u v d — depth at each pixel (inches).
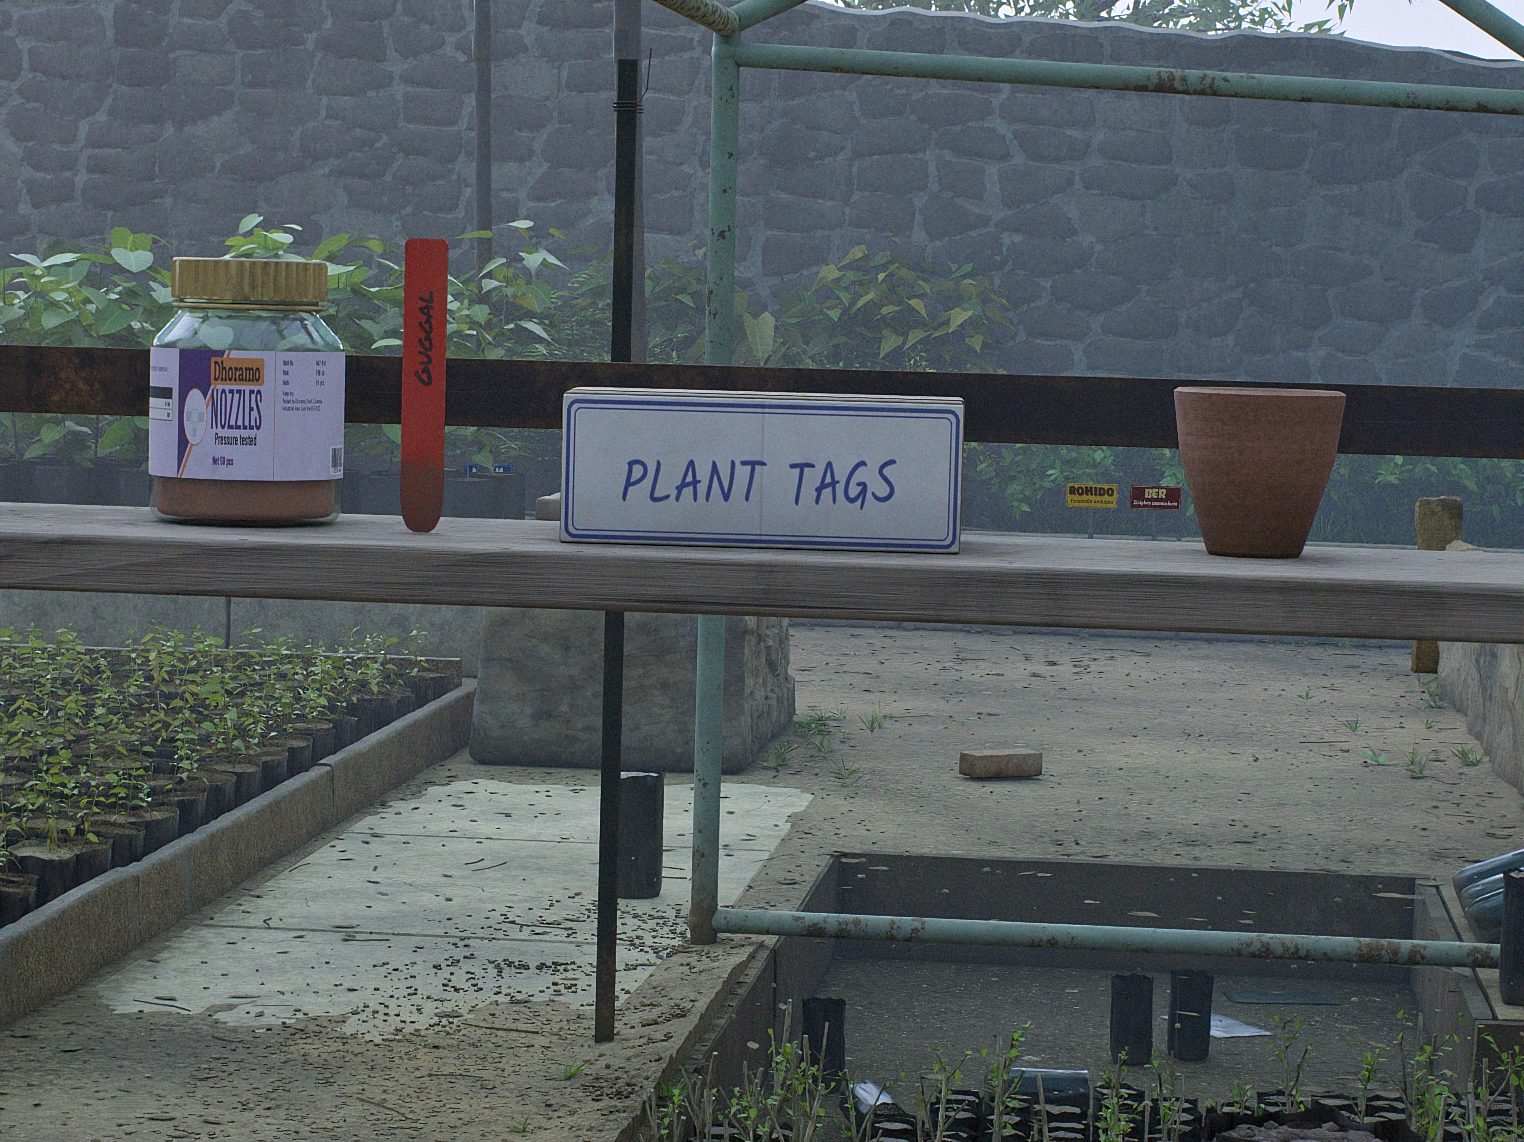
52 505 64.85
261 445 60.07
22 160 643.20
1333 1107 61.17
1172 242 621.80
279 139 637.40
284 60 636.35
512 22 631.17
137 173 640.31
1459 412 62.61
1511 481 599.59
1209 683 516.35
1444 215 616.67
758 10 289.13
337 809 356.10
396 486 499.31
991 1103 231.15
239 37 636.87
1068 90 622.03
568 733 402.68
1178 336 623.01
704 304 620.99
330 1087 238.31
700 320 619.16
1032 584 56.16
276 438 60.15
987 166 624.70
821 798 382.96
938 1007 324.37
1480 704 454.33
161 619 499.23
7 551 57.91
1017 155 624.06
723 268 290.78
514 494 513.18
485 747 403.61
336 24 634.98
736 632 400.96
